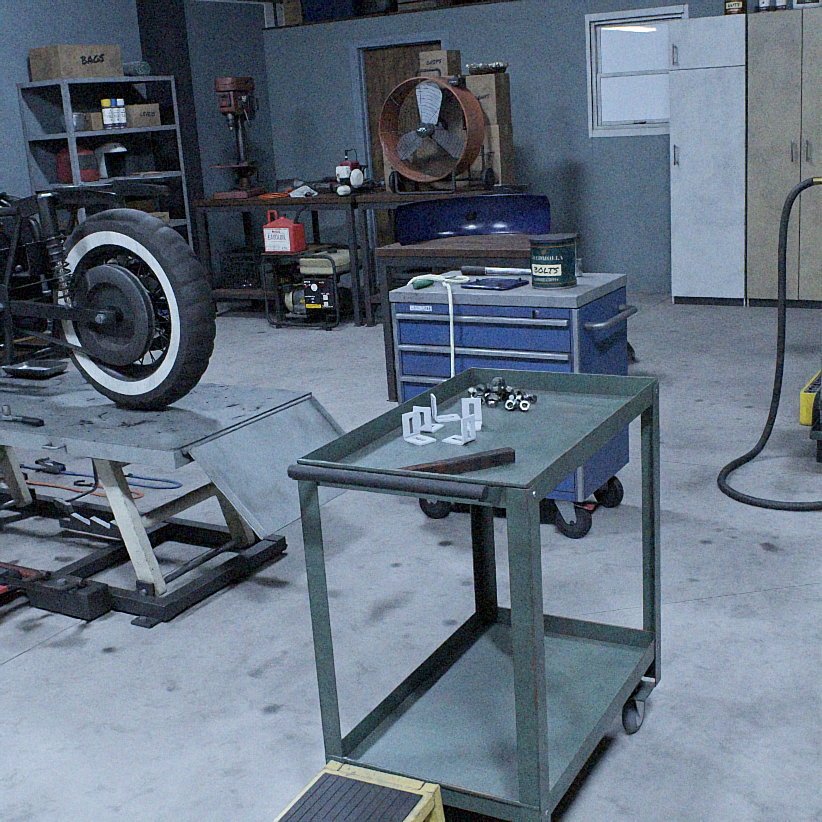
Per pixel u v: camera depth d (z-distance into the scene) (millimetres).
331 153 9675
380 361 6811
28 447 3501
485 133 7475
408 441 2288
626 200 8449
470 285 3862
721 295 7772
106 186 3319
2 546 4175
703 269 7789
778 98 7240
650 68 8165
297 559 3869
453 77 7258
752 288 7649
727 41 7308
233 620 3430
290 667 3113
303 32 9503
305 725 2810
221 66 9289
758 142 7377
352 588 3604
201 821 2446
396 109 7617
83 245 3538
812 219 7329
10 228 3787
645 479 2556
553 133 8605
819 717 2679
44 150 7777
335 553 3899
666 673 2939
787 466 4458
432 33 8887
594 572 3597
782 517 3938
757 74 7267
